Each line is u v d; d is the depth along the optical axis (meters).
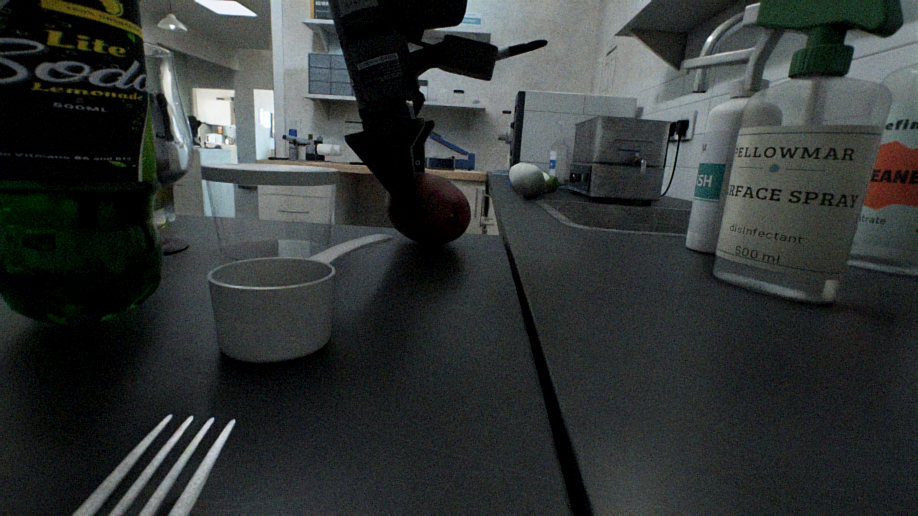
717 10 1.198
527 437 0.138
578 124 1.190
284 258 0.206
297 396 0.152
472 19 2.492
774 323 0.260
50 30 0.164
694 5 1.173
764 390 0.177
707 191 0.459
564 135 1.770
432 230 0.385
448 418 0.145
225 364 0.170
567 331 0.227
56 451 0.119
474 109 2.673
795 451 0.139
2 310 0.208
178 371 0.163
